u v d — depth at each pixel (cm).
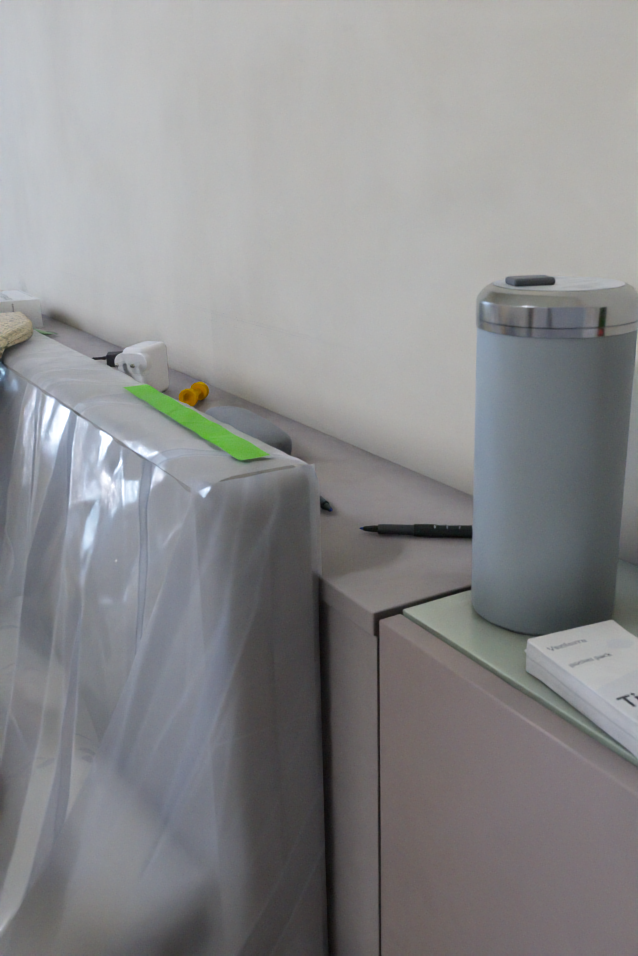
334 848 77.1
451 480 89.4
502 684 55.4
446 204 82.9
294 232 106.9
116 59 144.8
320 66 96.3
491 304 56.1
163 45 128.8
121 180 152.2
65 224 183.3
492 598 61.3
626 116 64.7
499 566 60.2
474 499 62.0
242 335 123.4
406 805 64.9
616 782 46.5
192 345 138.6
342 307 100.8
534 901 54.1
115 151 152.2
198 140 124.5
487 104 76.2
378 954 73.5
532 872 53.8
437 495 87.0
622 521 71.5
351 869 75.0
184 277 136.7
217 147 120.0
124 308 161.9
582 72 67.3
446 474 89.9
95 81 154.6
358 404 101.5
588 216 69.2
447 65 79.6
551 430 55.9
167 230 139.2
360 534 78.2
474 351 83.1
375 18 87.0
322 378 107.2
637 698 49.2
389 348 94.5
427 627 62.4
